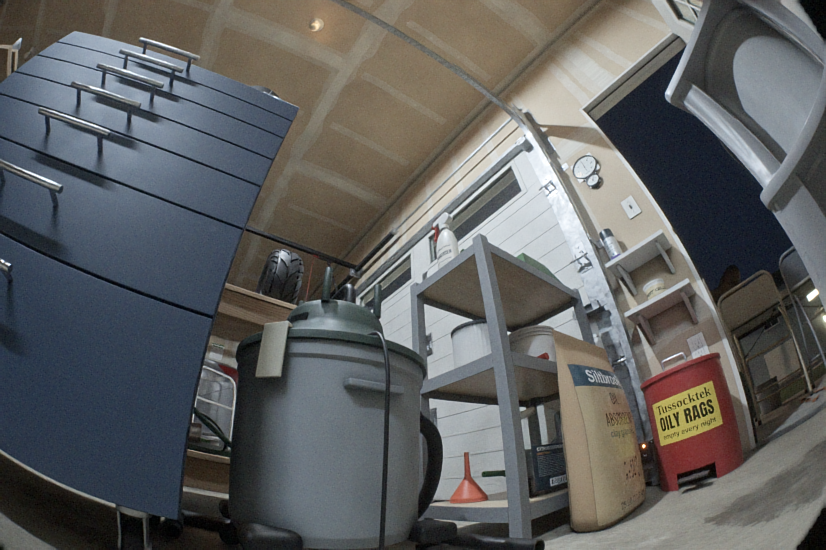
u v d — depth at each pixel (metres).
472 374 0.803
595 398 0.656
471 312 1.328
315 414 0.440
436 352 2.133
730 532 0.170
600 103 1.648
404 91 2.596
